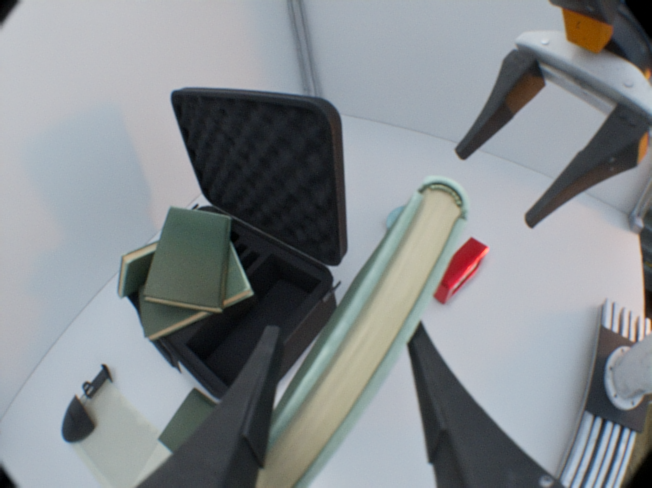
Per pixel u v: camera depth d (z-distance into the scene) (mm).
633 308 435
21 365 505
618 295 468
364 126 1024
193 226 545
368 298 90
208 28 659
